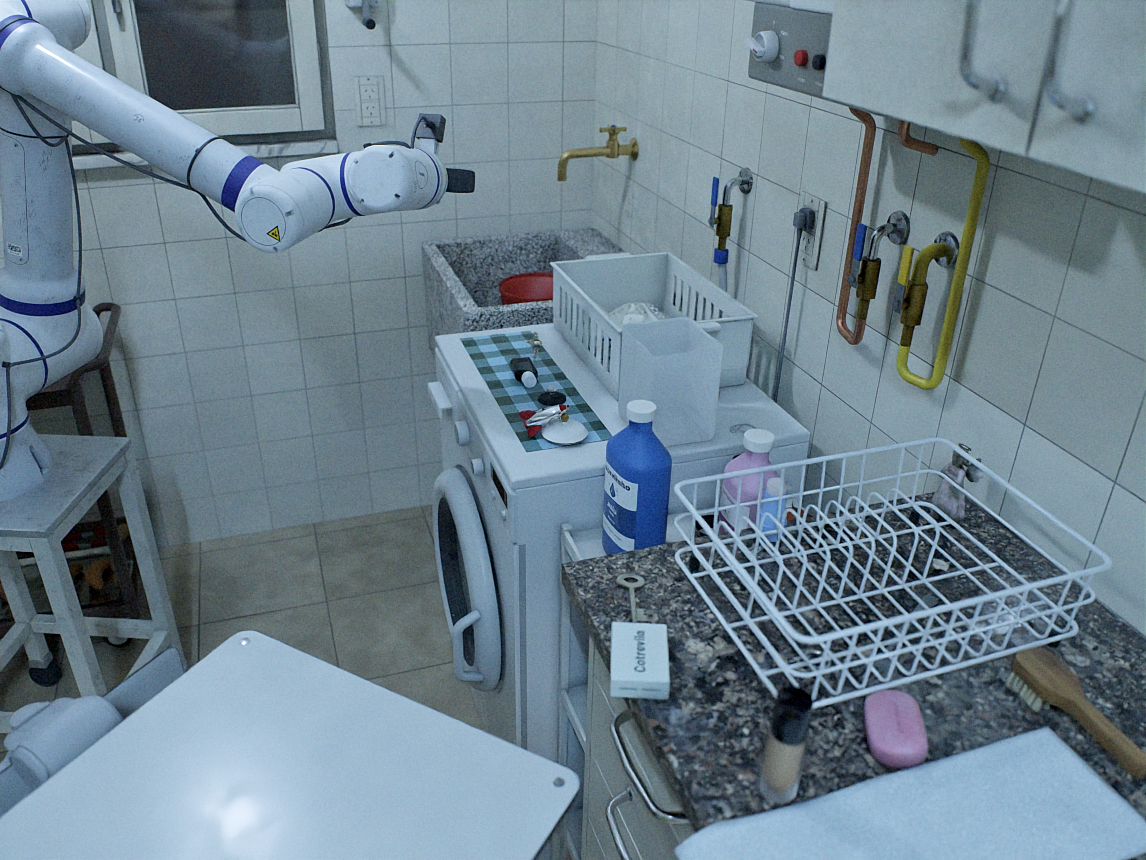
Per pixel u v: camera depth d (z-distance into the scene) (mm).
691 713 935
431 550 2690
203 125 2170
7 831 815
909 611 1082
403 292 2554
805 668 995
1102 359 1052
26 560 2368
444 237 2520
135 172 2191
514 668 1618
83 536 2478
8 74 1311
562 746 1702
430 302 2432
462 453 1807
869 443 1516
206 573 2569
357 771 892
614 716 1168
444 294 2216
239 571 2581
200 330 2419
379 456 2766
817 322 1612
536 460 1475
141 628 2055
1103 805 821
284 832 827
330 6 2163
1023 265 1147
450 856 811
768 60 1225
